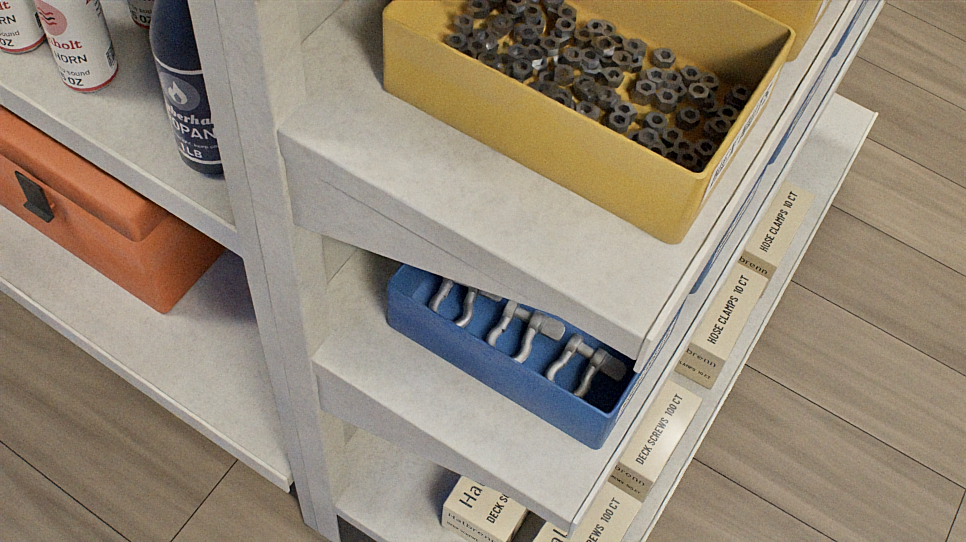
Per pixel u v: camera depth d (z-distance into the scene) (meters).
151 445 1.238
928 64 1.658
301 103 0.600
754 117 0.577
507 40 0.632
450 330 0.774
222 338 1.177
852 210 1.487
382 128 0.593
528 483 0.768
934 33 1.698
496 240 0.556
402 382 0.807
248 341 1.176
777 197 1.239
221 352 1.167
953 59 1.668
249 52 0.544
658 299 0.542
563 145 0.550
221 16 0.535
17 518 1.178
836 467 1.270
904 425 1.305
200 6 0.539
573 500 0.762
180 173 0.865
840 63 1.018
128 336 1.171
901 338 1.375
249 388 1.145
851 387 1.331
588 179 0.558
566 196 0.575
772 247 1.199
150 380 1.143
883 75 1.637
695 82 0.609
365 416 0.842
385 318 0.836
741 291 1.165
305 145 0.585
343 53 0.623
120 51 0.936
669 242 0.557
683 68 0.612
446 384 0.808
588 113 0.589
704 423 1.151
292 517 1.201
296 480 1.084
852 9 0.668
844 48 1.030
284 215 0.657
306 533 1.192
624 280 0.547
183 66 0.754
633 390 0.775
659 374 0.822
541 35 0.636
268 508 1.205
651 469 1.055
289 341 0.807
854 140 1.387
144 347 1.165
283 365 0.855
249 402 1.136
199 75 0.763
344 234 0.638
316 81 0.610
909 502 1.248
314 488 1.067
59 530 1.174
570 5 0.650
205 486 1.215
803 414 1.307
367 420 0.846
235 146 0.628
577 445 0.786
